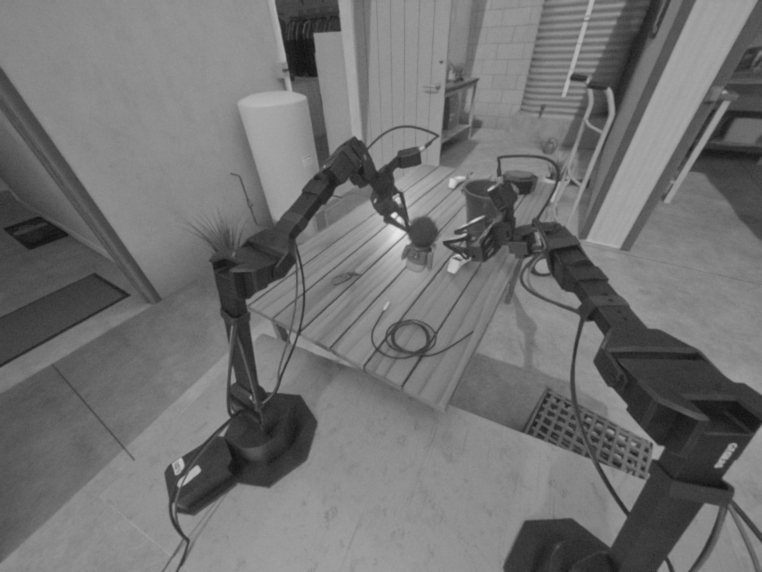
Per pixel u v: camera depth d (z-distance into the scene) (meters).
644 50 3.374
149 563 1.044
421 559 0.516
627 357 0.339
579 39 3.770
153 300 2.081
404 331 0.803
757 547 1.009
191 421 0.724
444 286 0.939
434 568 0.507
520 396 1.459
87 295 2.198
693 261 2.213
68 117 1.486
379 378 0.717
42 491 1.230
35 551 1.082
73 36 1.418
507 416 1.386
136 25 1.585
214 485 0.592
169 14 1.682
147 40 1.640
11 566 1.053
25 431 1.430
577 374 1.537
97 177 1.646
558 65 4.021
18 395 1.583
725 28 1.552
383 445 0.663
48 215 3.061
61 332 1.922
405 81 2.843
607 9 3.526
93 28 1.462
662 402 0.266
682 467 0.274
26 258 2.650
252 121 1.946
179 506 0.570
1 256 2.695
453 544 0.529
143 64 1.657
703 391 0.273
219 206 2.277
